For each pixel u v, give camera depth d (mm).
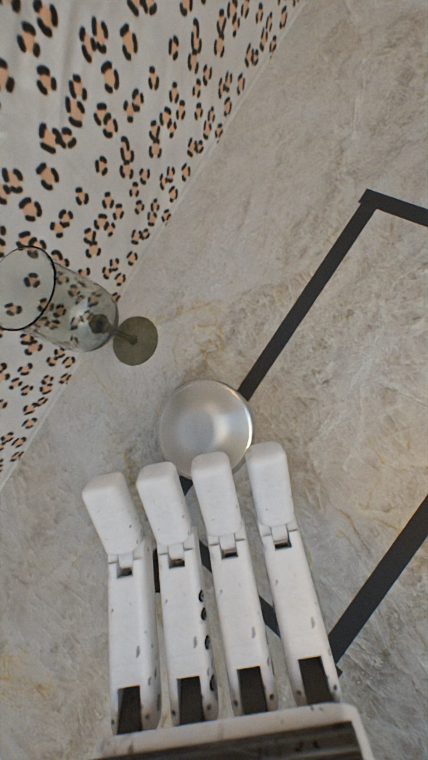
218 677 306
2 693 379
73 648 359
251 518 319
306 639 89
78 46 222
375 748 260
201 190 398
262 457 93
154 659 95
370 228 326
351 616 280
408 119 330
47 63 213
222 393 238
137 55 259
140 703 89
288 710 76
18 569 399
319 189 349
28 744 358
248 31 342
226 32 319
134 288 408
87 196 292
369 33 359
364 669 271
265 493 95
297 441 317
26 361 340
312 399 318
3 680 381
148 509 96
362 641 275
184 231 397
